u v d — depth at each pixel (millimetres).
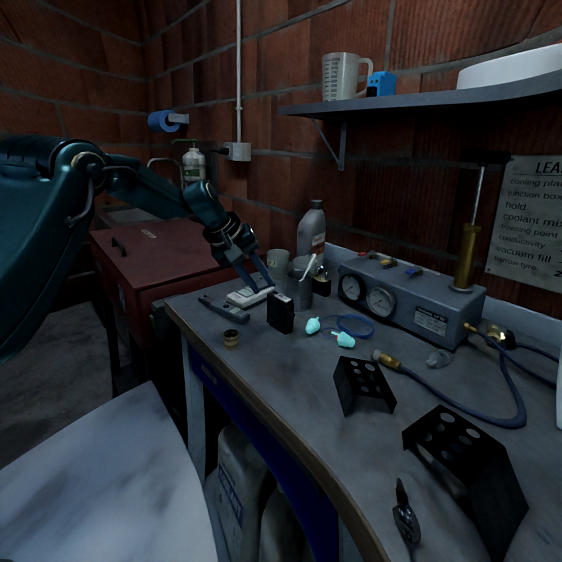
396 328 714
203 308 767
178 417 1187
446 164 817
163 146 2280
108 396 1572
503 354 590
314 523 492
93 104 2193
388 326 721
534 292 717
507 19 695
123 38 2248
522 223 706
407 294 681
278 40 1223
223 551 886
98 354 1861
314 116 946
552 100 592
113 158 332
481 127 743
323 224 966
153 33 2132
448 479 404
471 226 641
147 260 1002
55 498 425
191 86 1821
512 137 702
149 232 1309
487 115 731
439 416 442
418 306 662
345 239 1112
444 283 720
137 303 831
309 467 423
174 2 1824
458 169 796
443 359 575
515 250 723
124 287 913
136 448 448
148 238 1229
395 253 971
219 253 536
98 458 446
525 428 488
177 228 1388
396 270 788
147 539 377
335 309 787
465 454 388
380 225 996
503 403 519
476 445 400
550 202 668
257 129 1404
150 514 390
